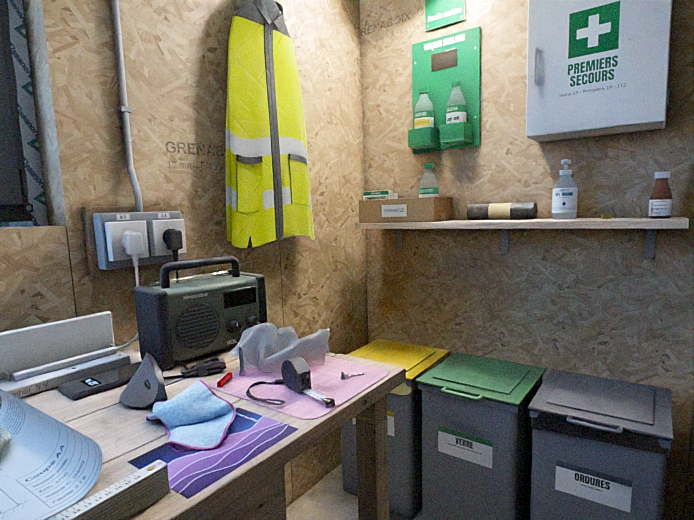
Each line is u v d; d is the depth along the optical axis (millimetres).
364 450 810
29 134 954
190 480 495
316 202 1600
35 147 965
